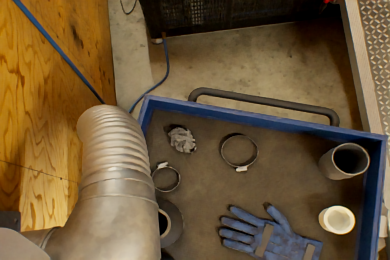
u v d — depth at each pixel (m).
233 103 1.530
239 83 1.557
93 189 0.466
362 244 0.790
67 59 0.877
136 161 0.512
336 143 0.877
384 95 1.145
